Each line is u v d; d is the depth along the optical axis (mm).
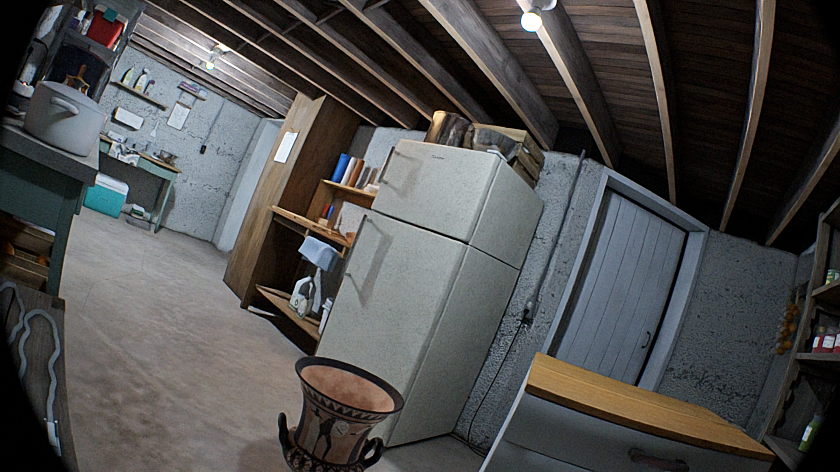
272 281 3248
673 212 2298
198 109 4223
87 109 587
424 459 1733
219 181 4711
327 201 3409
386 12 1703
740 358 1932
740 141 1467
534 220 2198
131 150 3234
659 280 2481
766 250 2017
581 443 739
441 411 1958
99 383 1003
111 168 3488
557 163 2349
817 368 770
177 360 1578
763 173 1631
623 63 1507
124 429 881
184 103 4051
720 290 2175
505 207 1910
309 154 3249
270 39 2436
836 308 779
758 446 623
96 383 989
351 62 2557
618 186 2342
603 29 1356
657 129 1891
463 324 1882
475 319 1960
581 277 2406
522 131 2065
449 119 2027
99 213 3102
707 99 1399
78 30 1361
